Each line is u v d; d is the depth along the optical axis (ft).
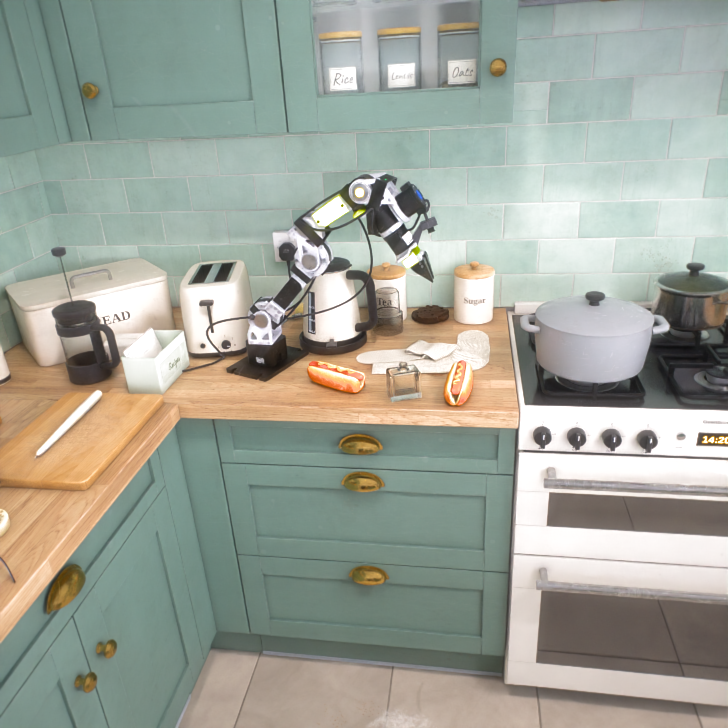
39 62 4.716
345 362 5.329
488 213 5.881
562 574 5.057
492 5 4.258
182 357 5.312
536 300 6.158
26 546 3.472
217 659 6.369
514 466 4.939
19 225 6.093
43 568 3.346
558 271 6.007
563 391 4.732
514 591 5.205
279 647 6.325
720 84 5.177
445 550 5.221
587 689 5.537
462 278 5.779
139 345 5.118
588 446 4.563
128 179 6.276
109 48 4.777
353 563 5.434
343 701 5.876
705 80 5.180
